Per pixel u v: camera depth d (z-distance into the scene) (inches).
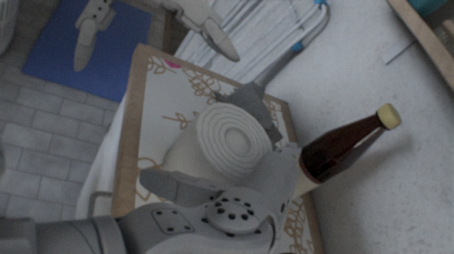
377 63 18.54
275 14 31.00
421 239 13.42
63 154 44.04
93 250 4.63
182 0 10.12
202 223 6.66
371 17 19.73
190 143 12.36
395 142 16.22
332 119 20.88
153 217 6.00
